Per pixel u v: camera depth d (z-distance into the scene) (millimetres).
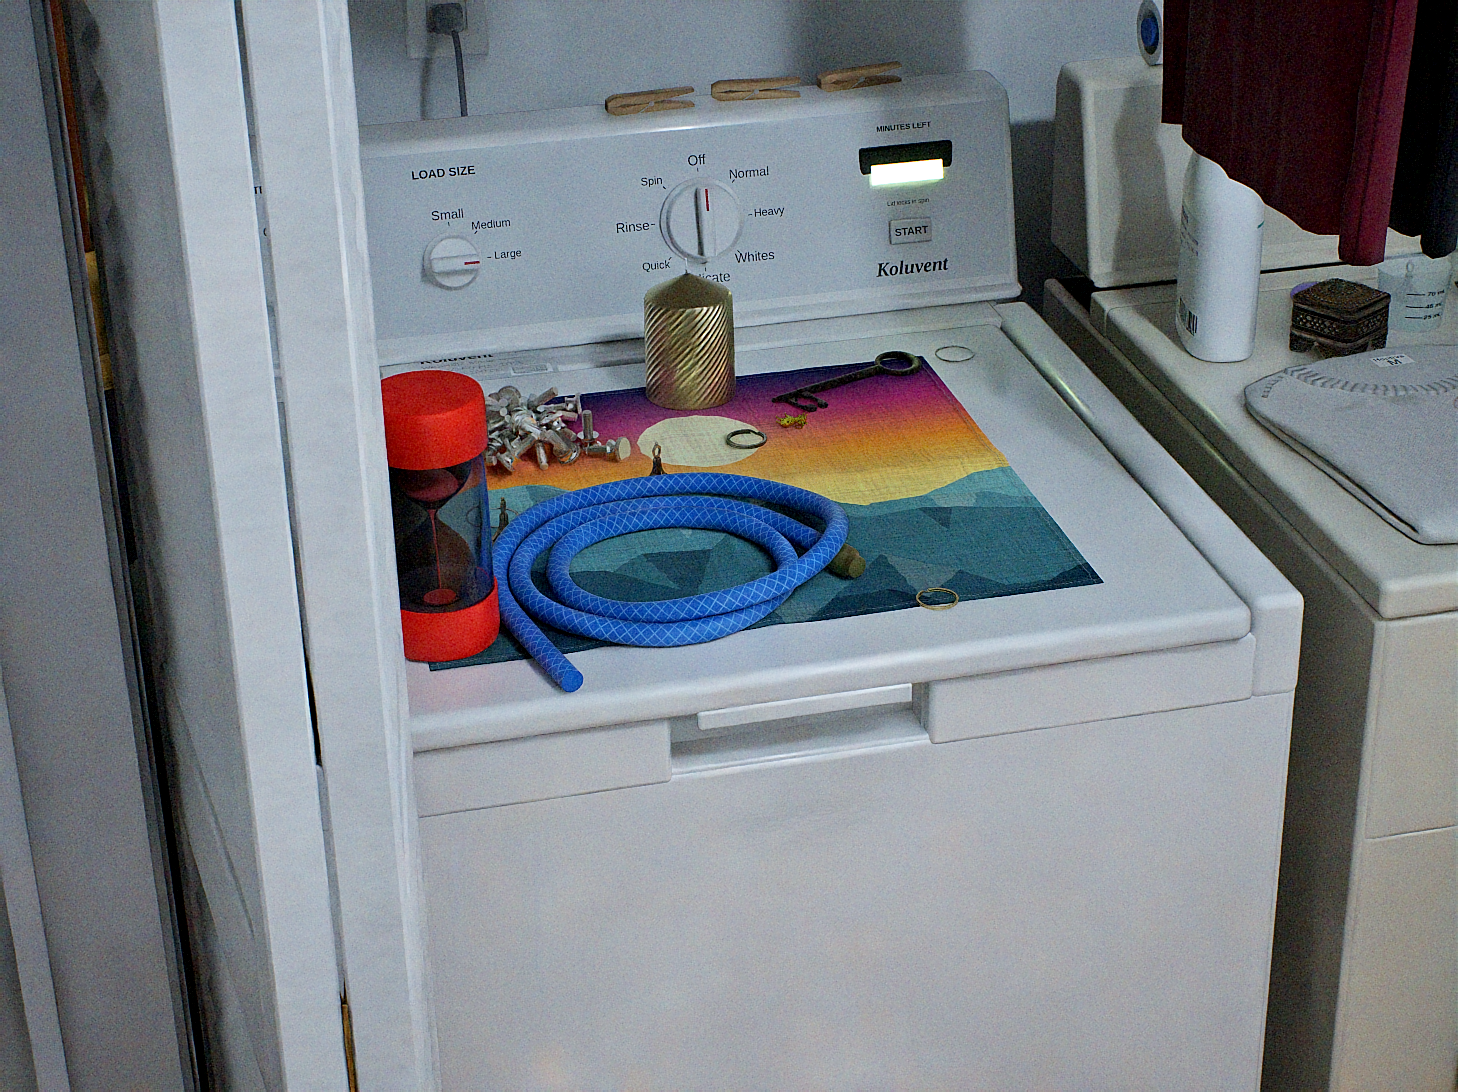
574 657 1665
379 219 2079
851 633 1685
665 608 1671
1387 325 2082
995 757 1723
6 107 1195
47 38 1210
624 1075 1766
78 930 1391
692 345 1980
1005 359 2085
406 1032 1123
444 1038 1719
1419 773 1811
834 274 2169
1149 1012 1849
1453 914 1874
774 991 1764
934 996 1798
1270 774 1781
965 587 1735
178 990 1441
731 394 2019
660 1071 1771
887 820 1725
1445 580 1743
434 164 2080
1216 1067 1886
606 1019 1742
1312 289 2076
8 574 1294
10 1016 1425
